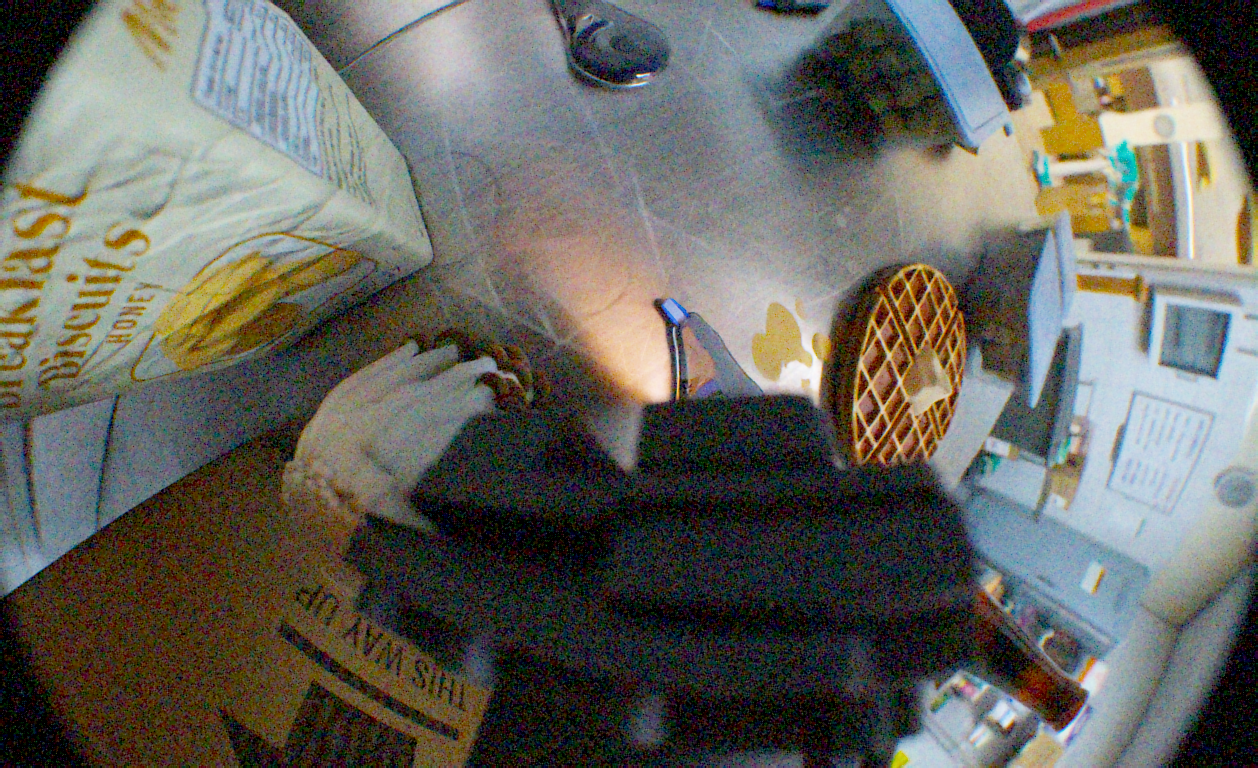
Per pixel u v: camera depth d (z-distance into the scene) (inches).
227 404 4.53
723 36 5.18
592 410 6.53
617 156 5.54
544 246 5.67
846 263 7.12
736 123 5.81
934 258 7.91
